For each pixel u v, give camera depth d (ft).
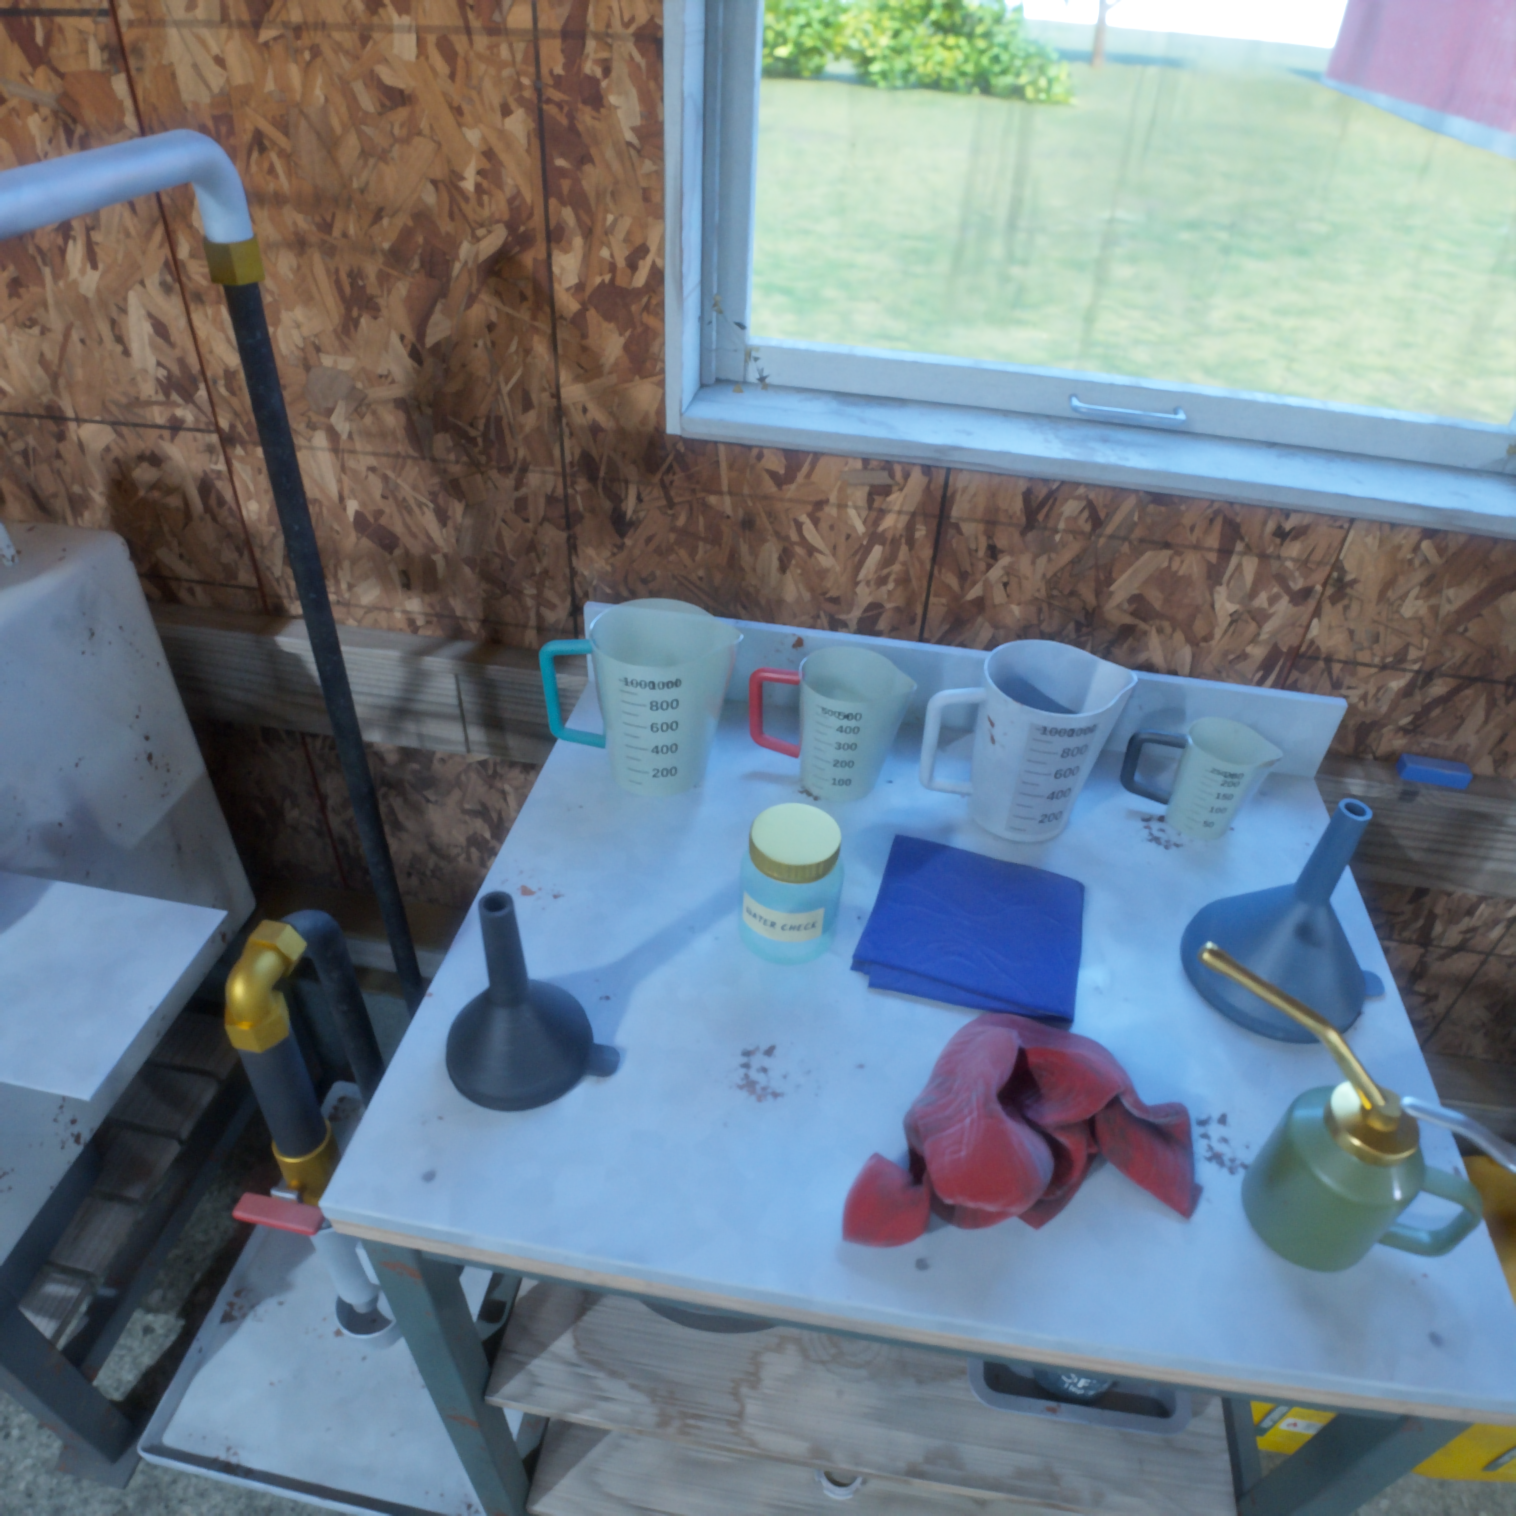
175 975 2.811
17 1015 2.671
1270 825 3.159
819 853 2.457
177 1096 4.650
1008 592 3.658
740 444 3.474
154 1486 3.969
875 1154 2.104
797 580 3.759
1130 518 3.421
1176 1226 2.125
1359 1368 1.905
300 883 5.264
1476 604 3.405
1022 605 3.681
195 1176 4.431
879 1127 2.280
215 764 4.822
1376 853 3.981
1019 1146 2.002
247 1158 5.130
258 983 2.122
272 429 2.707
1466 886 4.011
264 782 4.844
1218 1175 2.222
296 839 5.058
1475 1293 2.026
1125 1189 2.188
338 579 4.064
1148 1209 2.153
